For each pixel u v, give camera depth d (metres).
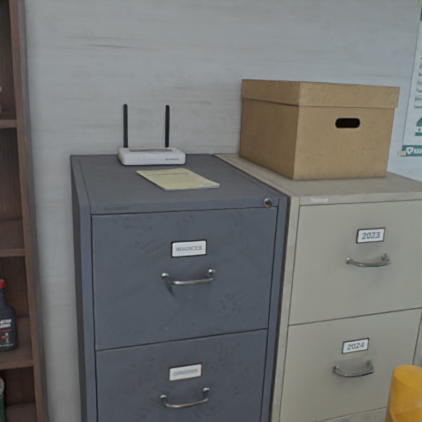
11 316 1.394
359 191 1.210
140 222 1.027
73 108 1.514
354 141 1.336
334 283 1.232
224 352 1.184
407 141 1.941
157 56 1.551
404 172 1.979
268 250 1.145
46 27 1.428
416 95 1.896
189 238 1.073
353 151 1.344
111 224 1.008
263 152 1.462
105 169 1.338
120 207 1.005
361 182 1.319
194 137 1.662
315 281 1.212
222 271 1.121
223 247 1.105
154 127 1.610
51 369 1.727
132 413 1.149
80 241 0.998
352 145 1.337
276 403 1.280
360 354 1.327
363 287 1.266
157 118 1.605
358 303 1.275
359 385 1.358
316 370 1.293
